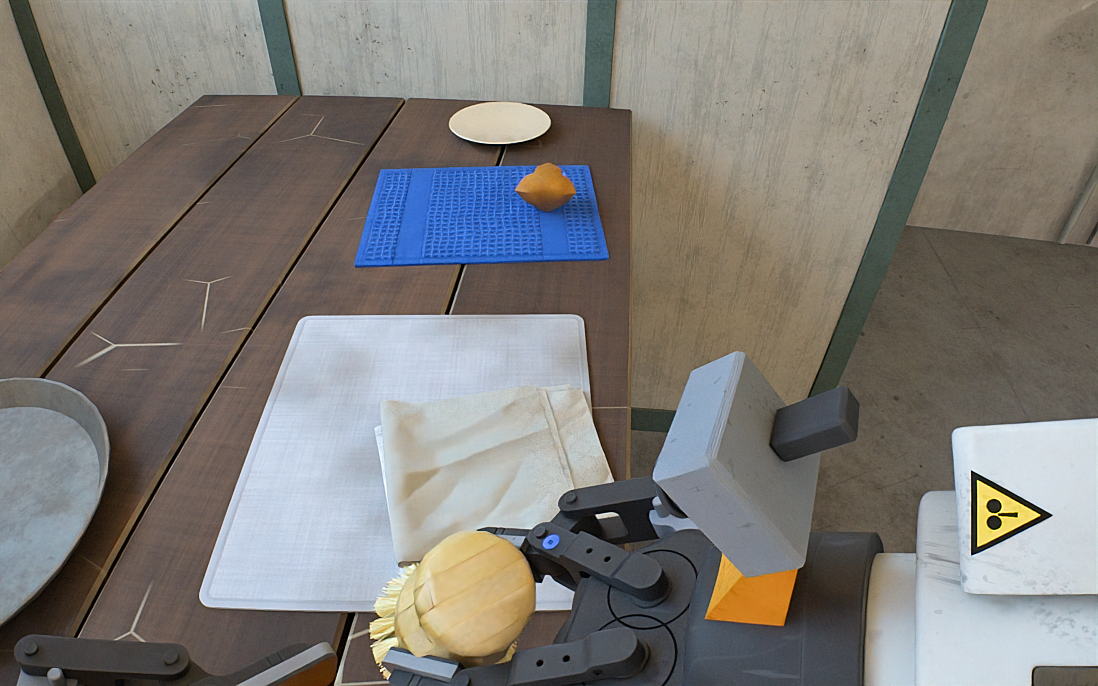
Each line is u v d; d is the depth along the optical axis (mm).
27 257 636
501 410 489
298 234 675
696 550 220
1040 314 1823
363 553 406
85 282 605
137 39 931
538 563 259
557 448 465
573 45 911
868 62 888
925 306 1827
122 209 708
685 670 167
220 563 394
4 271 617
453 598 207
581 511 259
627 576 212
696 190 1053
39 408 477
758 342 1261
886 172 1000
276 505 428
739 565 138
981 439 129
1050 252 2086
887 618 152
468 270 636
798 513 137
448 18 896
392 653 233
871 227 1070
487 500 429
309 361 532
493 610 209
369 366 530
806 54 890
